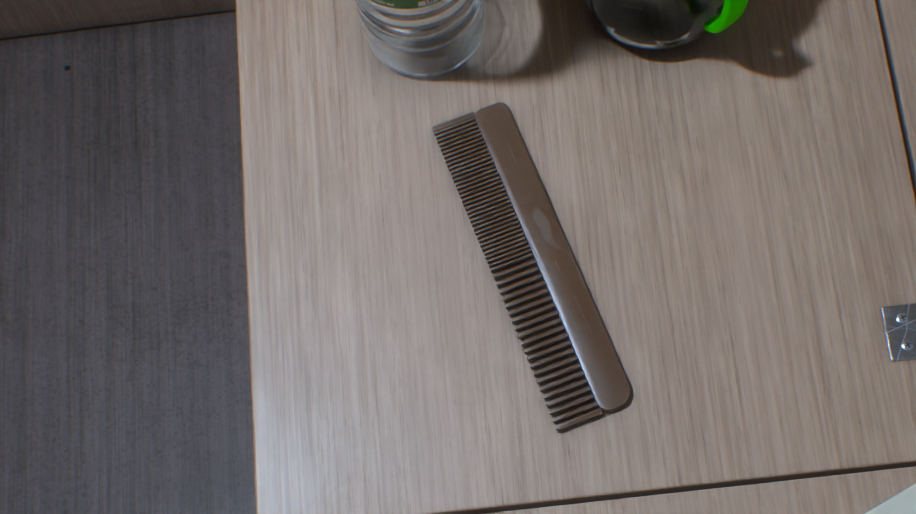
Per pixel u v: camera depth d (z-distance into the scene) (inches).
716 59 28.71
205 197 62.49
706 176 27.93
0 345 60.99
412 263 27.80
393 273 27.76
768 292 27.10
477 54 29.12
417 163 28.45
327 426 26.89
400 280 27.70
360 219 28.16
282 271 27.93
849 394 26.38
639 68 28.77
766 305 27.03
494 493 26.27
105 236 62.24
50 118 64.25
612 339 27.03
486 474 26.39
